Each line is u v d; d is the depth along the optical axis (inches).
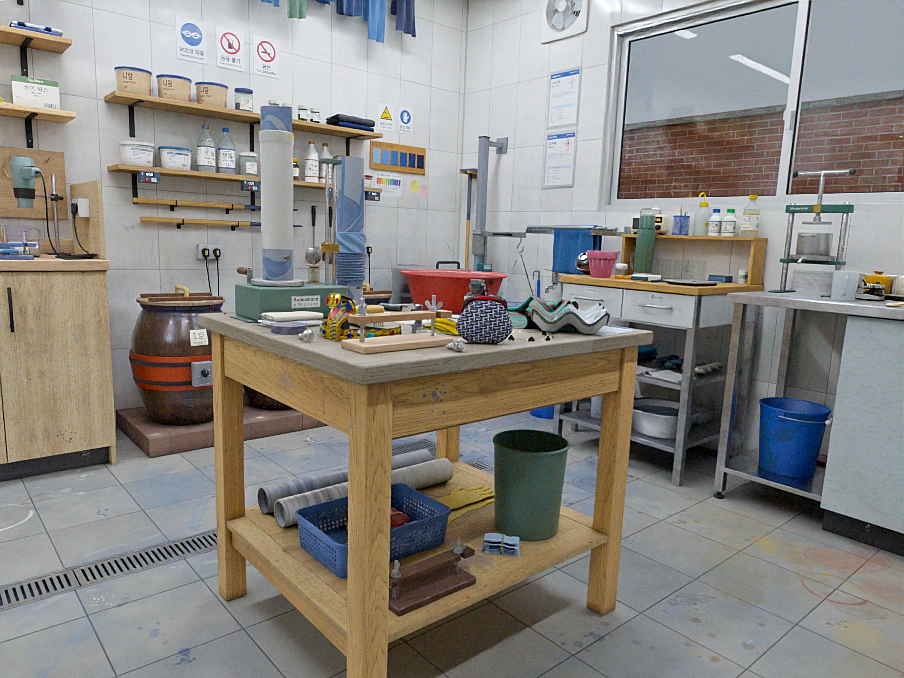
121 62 119.90
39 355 98.12
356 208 70.55
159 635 63.67
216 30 129.92
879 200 104.06
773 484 96.78
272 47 137.92
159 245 129.24
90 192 105.01
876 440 85.34
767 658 63.64
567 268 140.90
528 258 161.30
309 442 124.02
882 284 97.65
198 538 84.70
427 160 169.53
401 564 60.65
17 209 112.34
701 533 90.96
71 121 116.15
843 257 107.46
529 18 154.59
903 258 101.02
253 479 104.53
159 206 128.12
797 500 104.30
